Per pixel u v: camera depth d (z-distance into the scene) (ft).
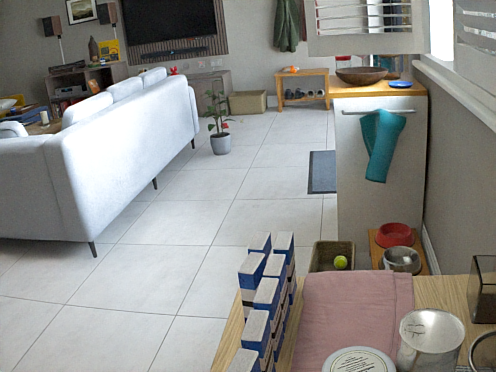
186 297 6.428
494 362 1.567
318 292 2.260
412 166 6.245
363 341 1.876
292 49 16.417
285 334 2.012
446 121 5.035
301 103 17.519
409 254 5.762
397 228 6.456
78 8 17.534
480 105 3.551
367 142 6.169
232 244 7.767
